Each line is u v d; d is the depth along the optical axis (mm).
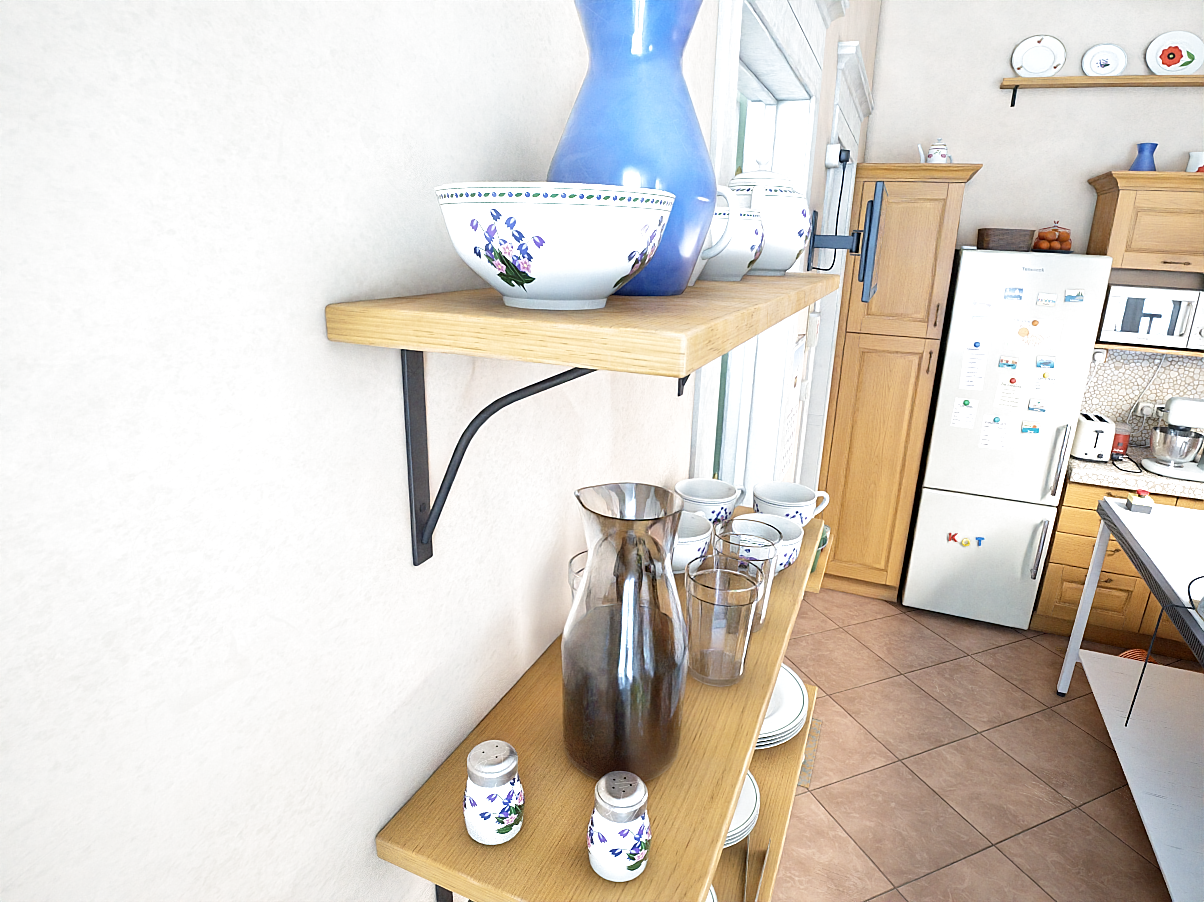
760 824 851
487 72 464
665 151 426
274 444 344
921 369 3300
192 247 288
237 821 353
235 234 307
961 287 3097
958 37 3375
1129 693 2575
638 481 887
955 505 3349
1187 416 2963
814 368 3356
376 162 381
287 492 356
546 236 323
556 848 461
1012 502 3245
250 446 331
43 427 244
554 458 647
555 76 548
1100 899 1972
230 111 295
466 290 471
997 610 3394
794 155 1784
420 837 465
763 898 751
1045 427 3105
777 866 793
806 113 1747
